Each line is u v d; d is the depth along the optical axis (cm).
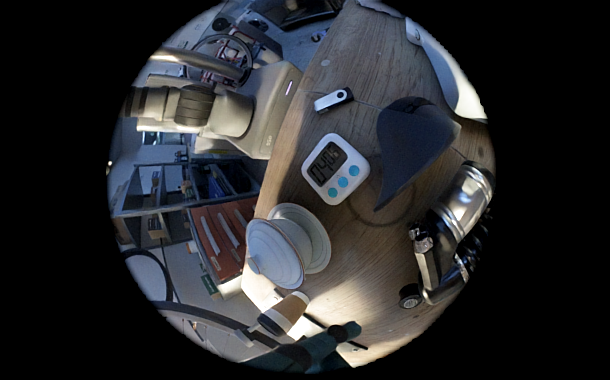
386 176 9.1
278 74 24.5
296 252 10.7
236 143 36.2
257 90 29.3
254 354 22.4
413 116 6.4
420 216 9.4
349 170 12.1
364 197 13.3
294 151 18.5
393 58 8.4
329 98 13.5
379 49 9.0
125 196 30.8
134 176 50.1
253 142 30.5
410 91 8.6
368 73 11.0
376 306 11.3
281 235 12.0
